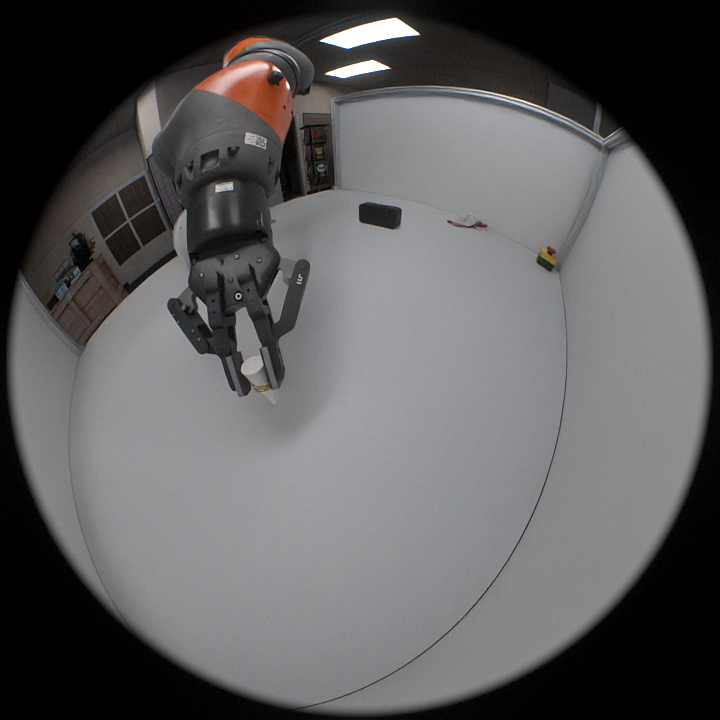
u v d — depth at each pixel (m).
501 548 0.137
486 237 0.579
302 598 0.116
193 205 0.088
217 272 0.122
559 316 0.353
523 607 0.051
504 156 0.377
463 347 0.294
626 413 0.088
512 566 0.111
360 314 0.331
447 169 0.573
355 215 0.627
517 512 0.159
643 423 0.058
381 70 1.027
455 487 0.188
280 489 0.189
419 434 0.225
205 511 0.162
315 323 0.321
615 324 0.148
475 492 0.182
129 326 0.355
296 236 0.527
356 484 0.195
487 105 0.232
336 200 0.782
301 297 0.150
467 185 0.577
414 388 0.258
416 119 0.441
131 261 1.985
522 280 0.425
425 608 0.106
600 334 0.187
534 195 0.414
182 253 0.324
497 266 0.452
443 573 0.132
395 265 0.418
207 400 0.245
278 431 0.227
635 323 0.100
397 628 0.092
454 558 0.141
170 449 0.199
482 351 0.290
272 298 0.360
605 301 0.185
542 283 0.433
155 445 0.198
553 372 0.266
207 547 0.135
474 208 0.637
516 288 0.398
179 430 0.216
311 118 2.174
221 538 0.147
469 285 0.387
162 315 0.362
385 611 0.108
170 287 0.435
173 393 0.248
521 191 0.441
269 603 0.106
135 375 0.265
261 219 0.118
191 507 0.161
